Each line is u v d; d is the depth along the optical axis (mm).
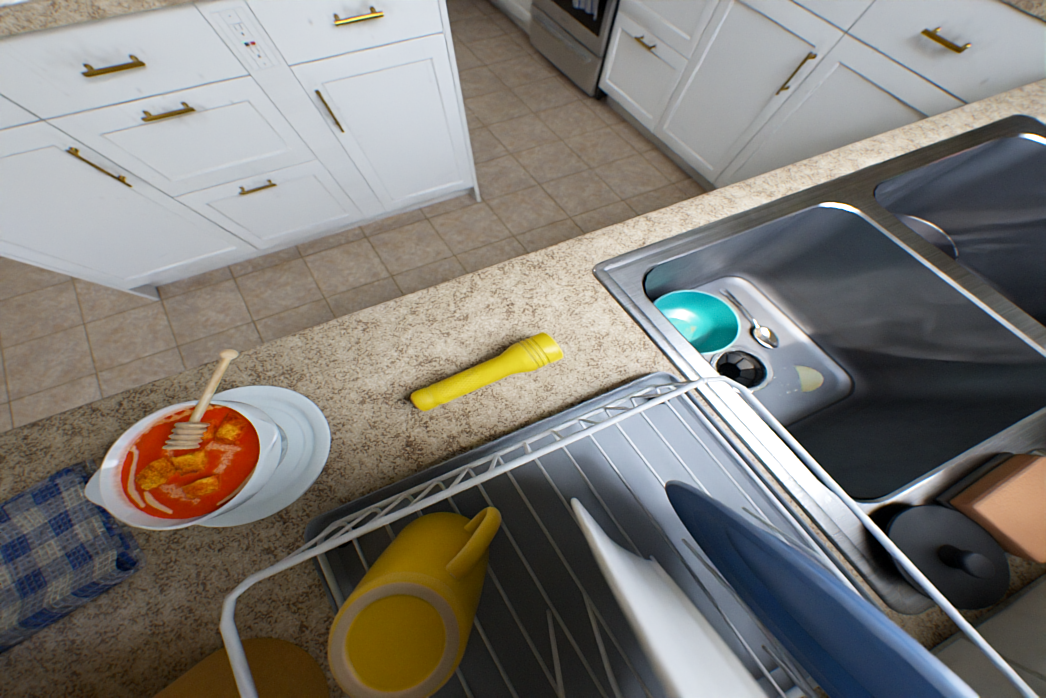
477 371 295
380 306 352
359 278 1383
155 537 273
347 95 893
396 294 1358
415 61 874
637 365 333
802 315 545
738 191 418
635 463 296
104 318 1300
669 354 334
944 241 585
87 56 641
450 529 228
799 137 1087
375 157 1108
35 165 773
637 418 310
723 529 207
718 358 545
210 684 206
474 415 312
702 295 513
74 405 1178
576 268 373
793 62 990
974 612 263
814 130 1043
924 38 765
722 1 1045
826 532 279
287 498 272
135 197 929
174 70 708
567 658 246
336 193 1179
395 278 1385
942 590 252
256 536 274
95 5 574
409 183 1276
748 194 416
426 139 1119
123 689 239
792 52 979
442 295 358
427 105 1007
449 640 157
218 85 761
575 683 241
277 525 277
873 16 809
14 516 266
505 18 2072
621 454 298
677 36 1219
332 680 242
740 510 283
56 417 306
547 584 262
